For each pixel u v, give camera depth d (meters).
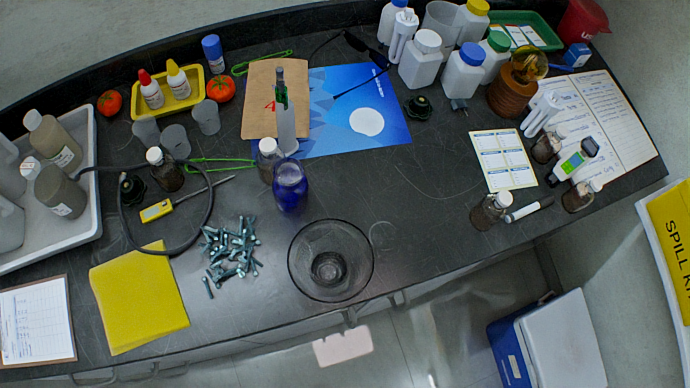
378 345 1.432
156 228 0.617
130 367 0.817
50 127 0.536
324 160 0.681
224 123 0.696
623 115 0.785
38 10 0.456
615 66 0.881
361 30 0.805
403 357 1.419
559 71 0.824
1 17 0.414
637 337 1.010
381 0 0.748
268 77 0.714
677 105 0.691
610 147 0.739
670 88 0.697
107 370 0.767
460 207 0.666
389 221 0.648
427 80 0.735
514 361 1.263
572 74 0.812
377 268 0.619
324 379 1.374
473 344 1.448
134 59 0.671
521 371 1.221
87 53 0.613
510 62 0.690
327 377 1.377
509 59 0.765
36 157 0.645
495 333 1.382
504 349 1.329
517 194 0.684
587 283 1.280
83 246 0.594
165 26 0.648
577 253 1.316
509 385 1.327
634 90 0.839
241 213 0.637
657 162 0.759
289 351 1.403
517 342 1.224
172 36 0.674
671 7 0.578
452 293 1.519
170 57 0.711
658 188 0.846
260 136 0.684
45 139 0.527
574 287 1.368
